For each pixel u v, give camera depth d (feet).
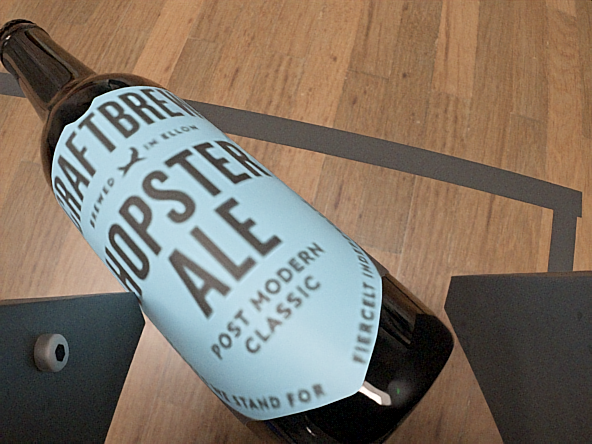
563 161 0.540
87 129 0.354
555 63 0.580
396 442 0.459
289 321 0.272
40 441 0.172
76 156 0.352
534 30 0.595
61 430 0.192
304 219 0.326
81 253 0.520
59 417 0.192
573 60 0.582
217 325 0.286
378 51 0.585
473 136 0.550
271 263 0.290
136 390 0.479
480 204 0.527
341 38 0.591
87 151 0.348
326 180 0.538
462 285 0.295
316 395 0.257
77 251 0.521
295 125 0.557
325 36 0.592
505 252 0.511
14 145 0.561
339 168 0.541
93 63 0.591
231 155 0.357
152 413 0.472
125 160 0.335
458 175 0.536
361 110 0.561
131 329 0.304
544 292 0.189
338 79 0.574
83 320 0.231
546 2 0.611
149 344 0.492
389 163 0.541
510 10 0.605
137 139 0.343
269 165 0.544
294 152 0.548
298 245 0.302
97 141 0.347
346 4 0.607
